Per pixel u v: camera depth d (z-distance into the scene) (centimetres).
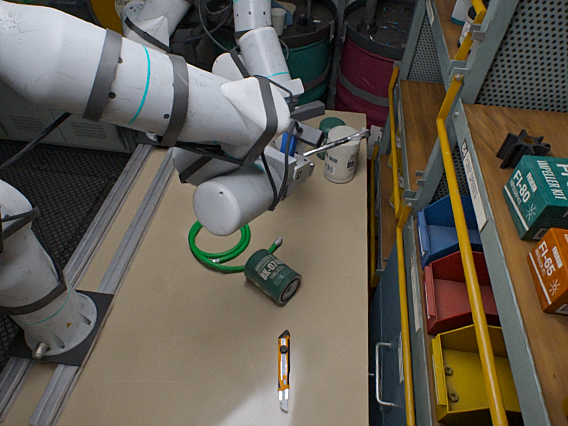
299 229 120.5
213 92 52.7
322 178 135.6
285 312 102.0
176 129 51.5
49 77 40.0
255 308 102.6
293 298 104.7
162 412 85.8
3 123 238.5
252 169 70.2
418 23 138.3
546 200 51.0
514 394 76.2
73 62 40.5
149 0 105.2
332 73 232.3
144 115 48.0
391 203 161.0
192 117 51.4
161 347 95.4
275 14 168.6
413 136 130.4
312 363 93.4
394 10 190.3
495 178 64.6
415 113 139.2
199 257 109.2
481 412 65.9
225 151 61.7
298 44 164.9
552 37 69.4
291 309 102.6
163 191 128.1
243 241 115.7
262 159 68.8
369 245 195.3
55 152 256.9
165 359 93.5
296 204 127.4
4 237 65.6
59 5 190.8
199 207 66.4
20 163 249.4
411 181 116.1
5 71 40.3
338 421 85.1
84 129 232.0
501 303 51.4
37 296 76.8
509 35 70.2
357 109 186.5
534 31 69.1
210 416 85.4
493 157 68.2
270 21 106.9
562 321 47.9
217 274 109.3
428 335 84.4
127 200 127.4
